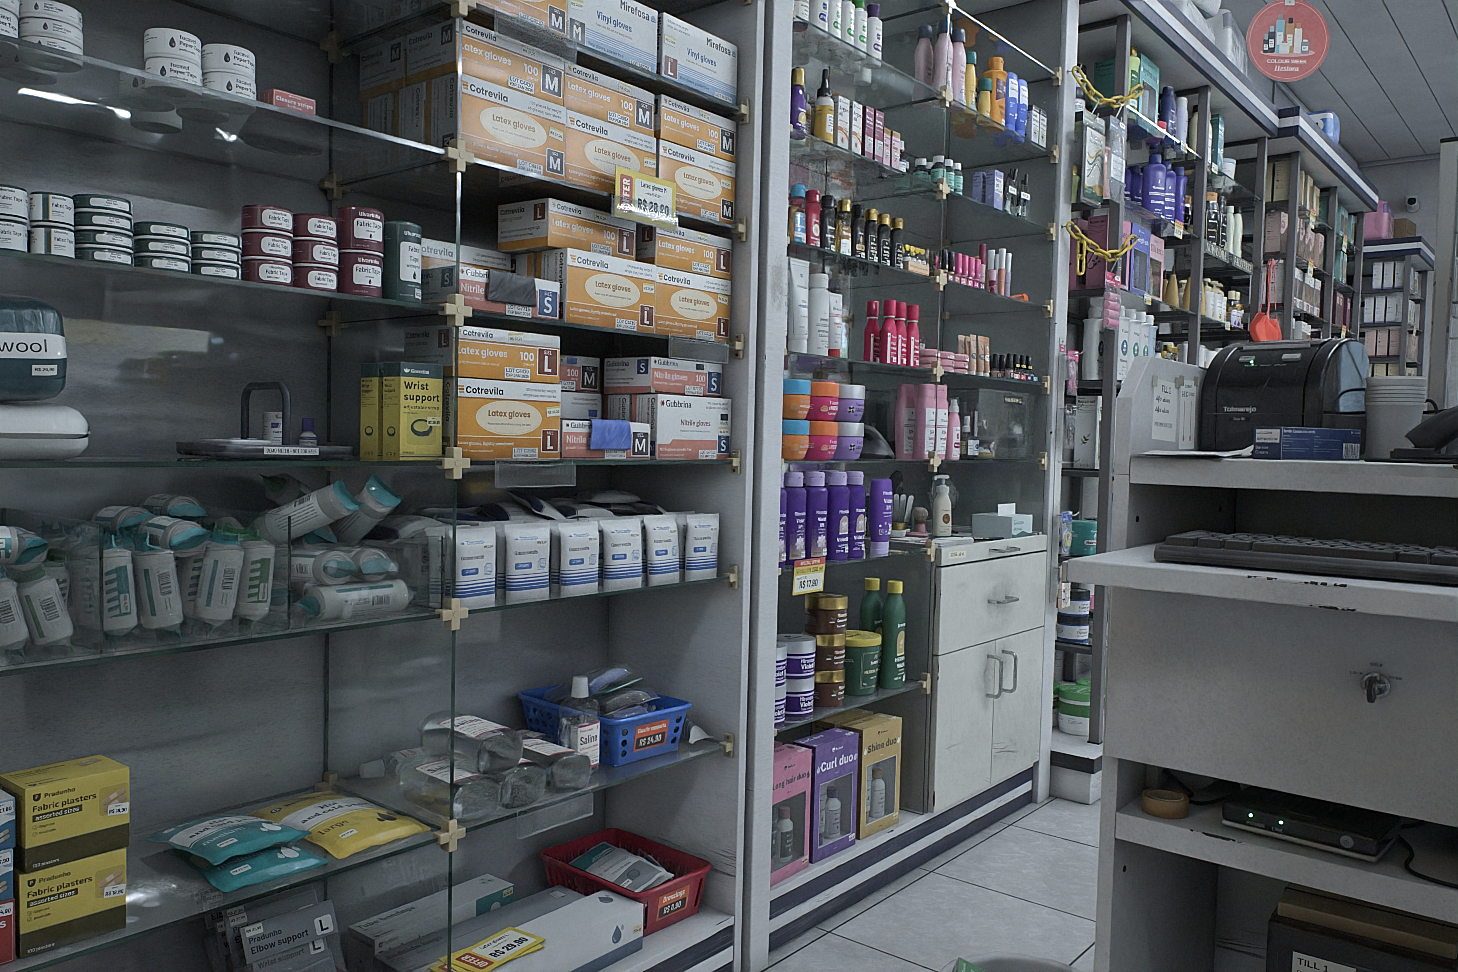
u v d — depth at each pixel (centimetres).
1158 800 121.7
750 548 191.1
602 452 167.5
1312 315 461.0
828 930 214.7
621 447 169.7
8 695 133.0
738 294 189.4
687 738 192.1
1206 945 154.1
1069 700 315.0
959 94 248.0
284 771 161.1
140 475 143.6
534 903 181.2
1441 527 138.8
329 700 166.2
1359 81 573.3
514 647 193.6
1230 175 400.3
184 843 133.8
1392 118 635.3
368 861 172.8
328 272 131.4
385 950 163.7
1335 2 473.3
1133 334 319.9
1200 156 351.6
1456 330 705.6
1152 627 118.1
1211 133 372.7
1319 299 480.3
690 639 198.1
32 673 134.9
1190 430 137.2
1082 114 304.3
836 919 219.7
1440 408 141.2
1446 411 117.1
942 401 253.6
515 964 158.1
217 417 151.0
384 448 142.3
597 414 182.0
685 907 190.2
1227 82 358.1
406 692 176.7
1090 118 285.8
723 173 186.1
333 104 162.1
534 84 154.1
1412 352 687.5
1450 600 85.8
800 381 206.1
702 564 186.9
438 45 145.9
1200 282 355.9
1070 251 311.8
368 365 144.4
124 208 113.5
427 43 147.4
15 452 108.2
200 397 149.1
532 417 156.1
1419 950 113.6
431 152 147.5
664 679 202.4
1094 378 318.0
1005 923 219.7
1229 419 136.5
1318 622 107.8
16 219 106.0
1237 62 389.1
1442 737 101.4
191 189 146.8
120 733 143.2
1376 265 659.8
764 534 192.0
